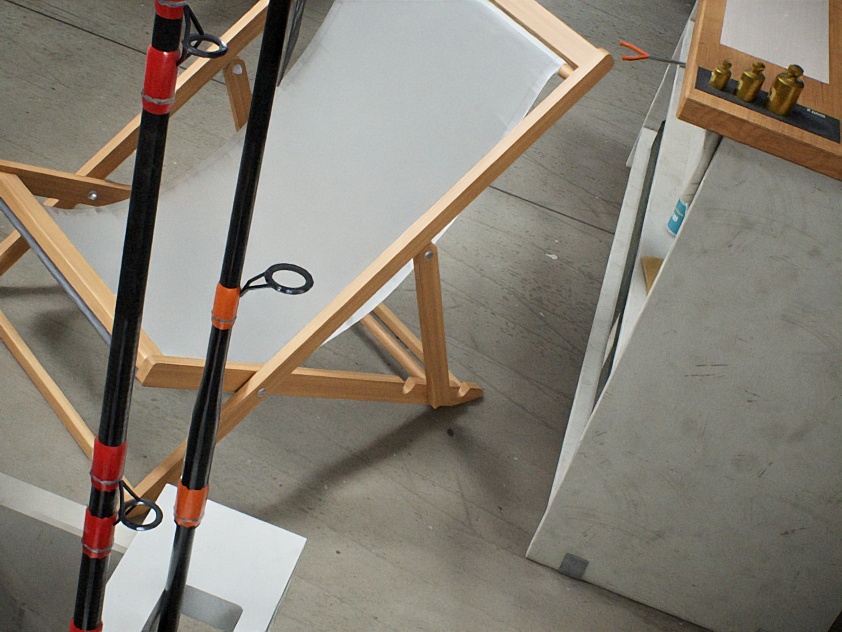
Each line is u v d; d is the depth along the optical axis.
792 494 2.339
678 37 4.580
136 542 0.641
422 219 2.360
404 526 2.513
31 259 2.798
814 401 2.243
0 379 2.515
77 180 2.612
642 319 2.239
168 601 0.625
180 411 2.581
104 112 3.284
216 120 3.394
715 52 2.153
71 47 3.469
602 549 2.486
